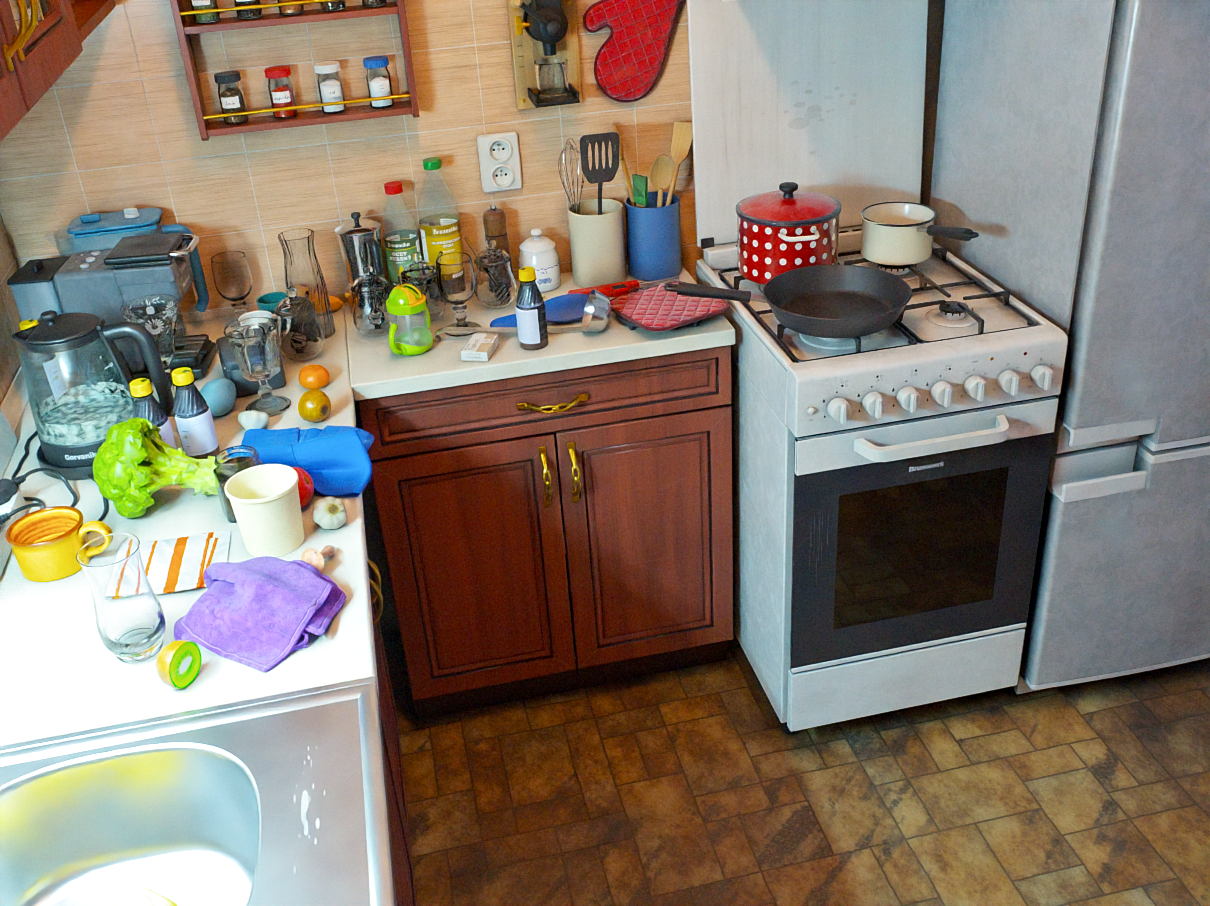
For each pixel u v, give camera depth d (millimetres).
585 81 2345
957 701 2531
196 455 1869
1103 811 2245
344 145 2300
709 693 2599
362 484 1764
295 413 2011
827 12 2319
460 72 2284
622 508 2373
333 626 1484
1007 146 2196
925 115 2543
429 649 2429
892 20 2354
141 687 1402
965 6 2264
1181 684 2536
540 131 2371
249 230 2337
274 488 1670
